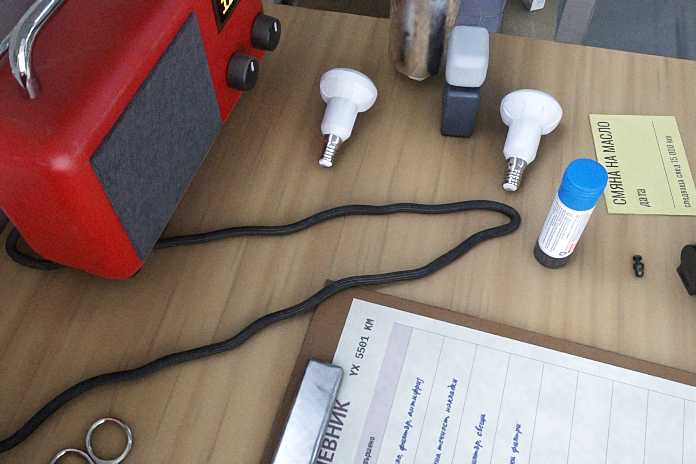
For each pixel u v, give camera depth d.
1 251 0.505
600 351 0.450
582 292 0.478
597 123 0.562
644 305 0.472
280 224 0.514
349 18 0.641
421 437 0.420
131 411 0.437
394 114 0.573
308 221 0.507
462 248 0.492
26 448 0.425
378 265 0.493
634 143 0.550
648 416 0.425
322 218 0.510
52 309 0.478
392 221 0.514
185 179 0.491
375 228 0.511
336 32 0.630
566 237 0.455
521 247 0.499
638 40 1.865
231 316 0.473
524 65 0.602
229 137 0.562
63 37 0.402
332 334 0.459
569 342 0.453
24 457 0.422
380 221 0.514
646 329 0.462
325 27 0.634
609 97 0.580
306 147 0.555
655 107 0.573
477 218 0.514
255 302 0.478
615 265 0.490
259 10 0.543
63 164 0.364
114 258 0.441
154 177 0.446
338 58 0.611
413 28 0.528
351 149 0.553
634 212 0.513
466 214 0.516
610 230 0.506
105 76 0.387
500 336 0.456
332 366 0.439
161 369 0.452
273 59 0.612
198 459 0.419
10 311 0.477
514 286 0.482
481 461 0.412
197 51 0.457
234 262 0.496
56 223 0.412
